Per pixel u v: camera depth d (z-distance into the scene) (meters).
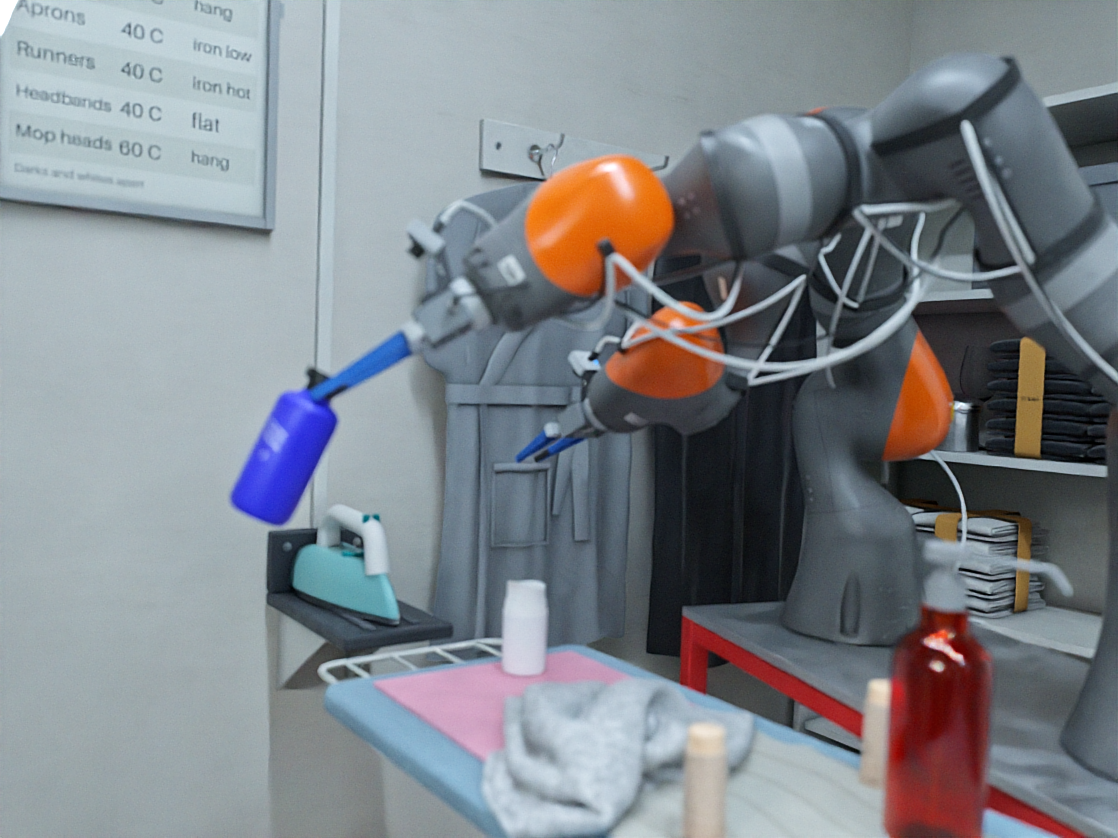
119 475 1.456
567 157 1.873
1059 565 2.155
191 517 1.520
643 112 1.998
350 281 1.651
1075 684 1.326
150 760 1.503
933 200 1.041
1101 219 0.978
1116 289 0.971
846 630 1.516
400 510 1.727
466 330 0.982
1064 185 0.960
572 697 0.965
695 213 0.998
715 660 2.087
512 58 1.811
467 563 1.694
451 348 1.662
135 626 1.480
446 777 0.890
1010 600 2.039
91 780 1.456
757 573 2.143
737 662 1.526
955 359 2.363
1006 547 2.021
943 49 2.418
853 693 1.254
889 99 1.020
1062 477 2.151
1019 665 1.410
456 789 0.873
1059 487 2.156
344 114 1.629
